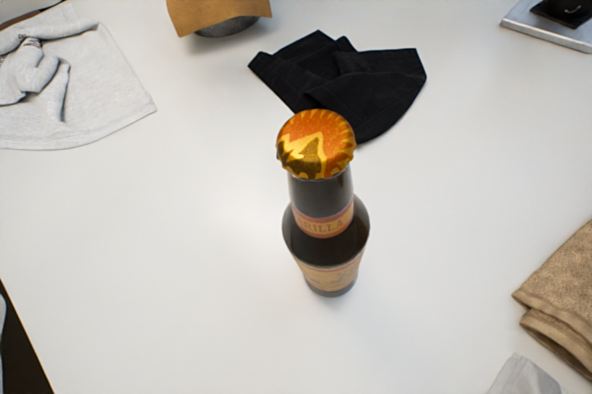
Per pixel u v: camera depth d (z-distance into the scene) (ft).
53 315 1.036
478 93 1.339
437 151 1.209
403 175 1.170
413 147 1.230
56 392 0.919
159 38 1.800
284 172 1.232
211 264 1.070
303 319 0.951
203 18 1.537
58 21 1.984
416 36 1.573
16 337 1.678
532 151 1.166
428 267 0.991
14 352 1.597
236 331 0.952
